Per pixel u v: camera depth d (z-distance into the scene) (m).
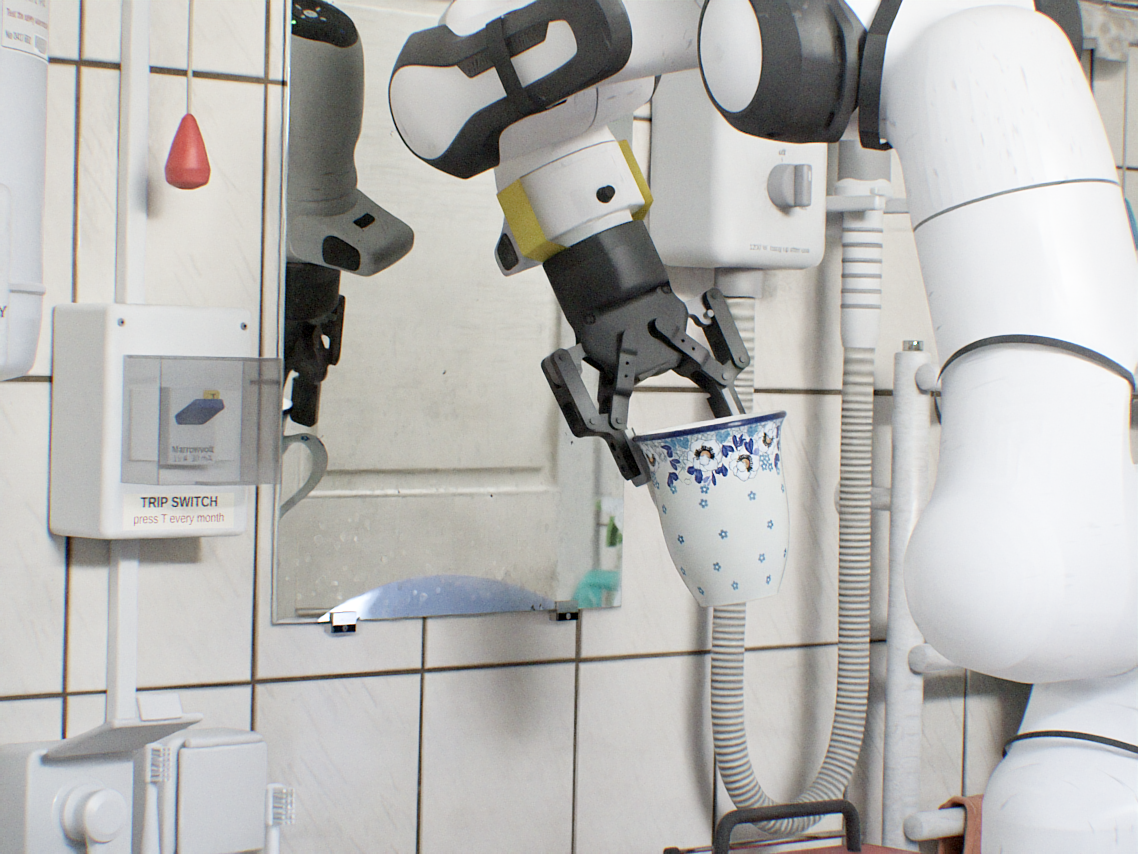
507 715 2.444
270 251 2.270
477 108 2.084
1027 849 1.675
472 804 2.421
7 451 2.119
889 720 2.662
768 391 2.642
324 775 2.319
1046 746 1.713
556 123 2.143
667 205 2.509
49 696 2.151
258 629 2.272
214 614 2.244
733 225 2.478
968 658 1.628
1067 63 1.723
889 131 1.762
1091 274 1.686
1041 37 1.719
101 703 2.179
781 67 1.758
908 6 1.775
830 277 2.689
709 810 2.605
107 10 2.165
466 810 2.417
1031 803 1.677
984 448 1.654
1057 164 1.694
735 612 2.535
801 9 1.755
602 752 2.517
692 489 2.171
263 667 2.276
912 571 1.642
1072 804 1.667
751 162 2.488
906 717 2.656
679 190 2.500
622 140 2.264
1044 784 1.680
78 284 2.155
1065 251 1.685
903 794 2.657
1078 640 1.622
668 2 1.949
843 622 2.610
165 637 2.215
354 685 2.336
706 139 2.481
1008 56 1.708
